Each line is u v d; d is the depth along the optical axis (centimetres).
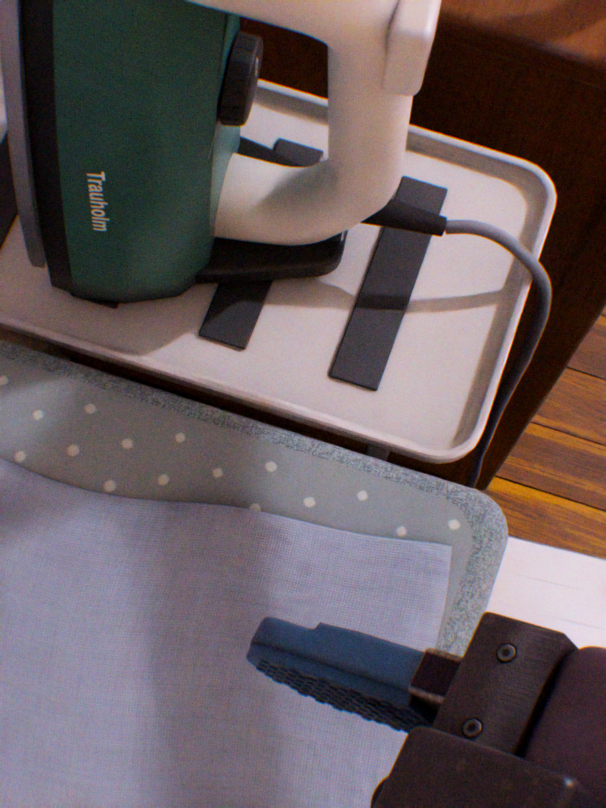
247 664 62.3
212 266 67.6
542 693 30.9
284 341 68.4
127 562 63.4
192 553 63.6
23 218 61.1
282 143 71.5
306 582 63.5
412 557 63.8
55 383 66.0
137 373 147.2
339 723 61.5
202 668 62.2
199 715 61.5
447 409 67.7
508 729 30.7
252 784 60.7
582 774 29.4
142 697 61.7
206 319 68.4
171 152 57.4
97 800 60.2
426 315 69.2
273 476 65.1
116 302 68.5
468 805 27.9
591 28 74.5
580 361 162.5
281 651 34.9
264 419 158.7
